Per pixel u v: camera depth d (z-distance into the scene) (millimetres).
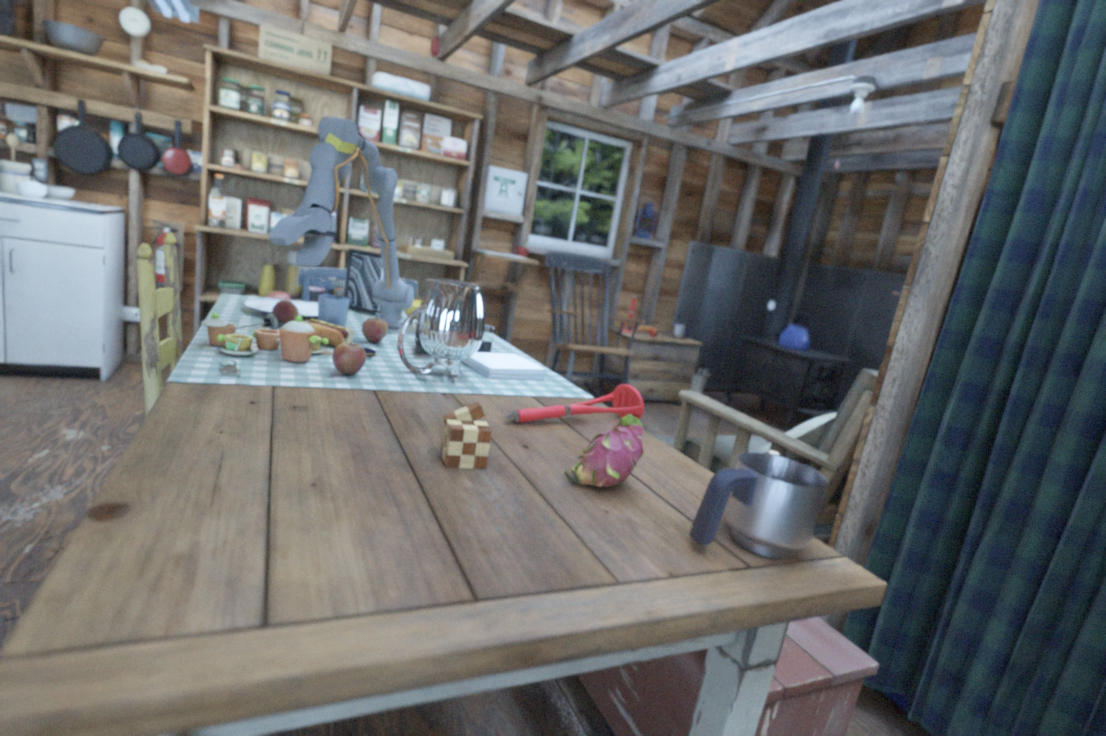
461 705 1359
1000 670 1260
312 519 634
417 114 3542
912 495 1468
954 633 1338
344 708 560
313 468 757
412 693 588
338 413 977
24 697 369
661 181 4759
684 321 4999
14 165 2887
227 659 425
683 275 4865
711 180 4876
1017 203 1326
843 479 1814
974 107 1374
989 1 1358
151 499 620
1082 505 1140
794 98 3372
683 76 3349
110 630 434
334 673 431
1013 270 1286
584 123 4213
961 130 1397
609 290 4765
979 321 1328
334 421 937
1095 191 1174
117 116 3120
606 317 4357
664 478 925
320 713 551
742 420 2046
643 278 4929
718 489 692
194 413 874
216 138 3333
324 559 566
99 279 2932
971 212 1435
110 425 2548
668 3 2491
